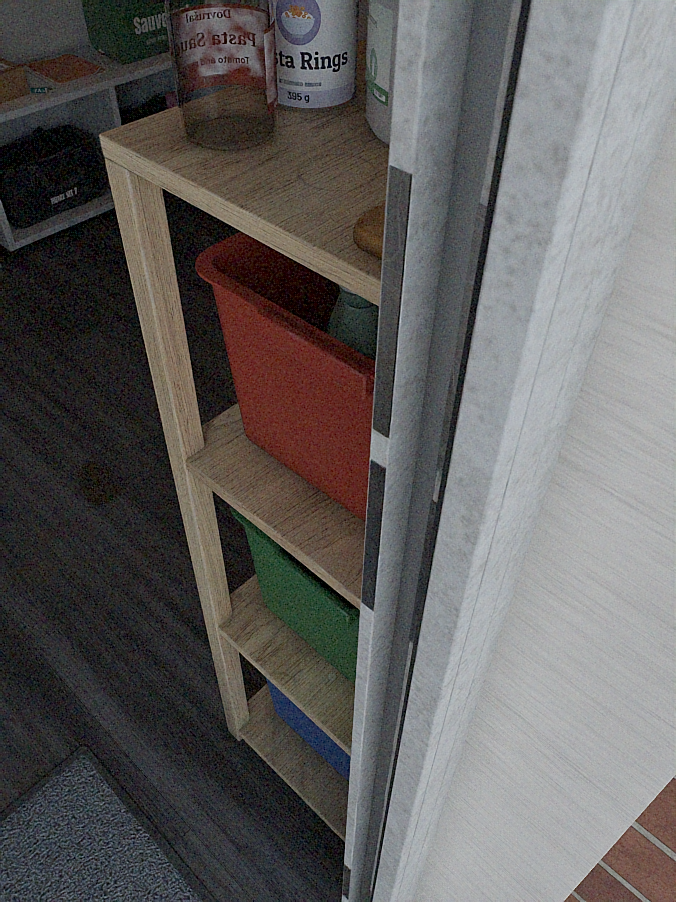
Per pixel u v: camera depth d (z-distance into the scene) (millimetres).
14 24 2280
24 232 2360
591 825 477
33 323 2120
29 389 1927
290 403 691
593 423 302
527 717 461
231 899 1136
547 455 309
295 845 1189
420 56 216
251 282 718
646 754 396
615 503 317
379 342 296
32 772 1262
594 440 306
